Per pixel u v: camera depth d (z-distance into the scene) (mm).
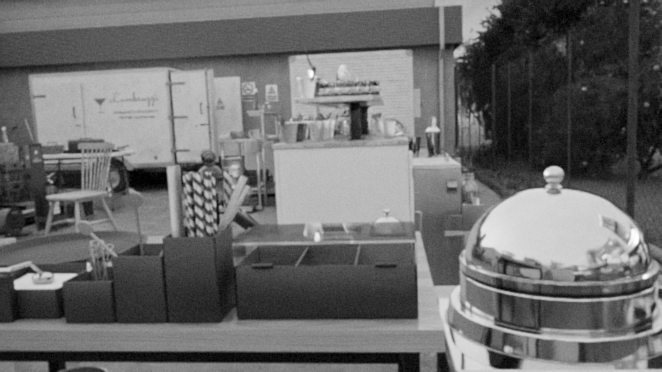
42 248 1265
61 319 798
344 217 2510
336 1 10189
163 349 744
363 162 2472
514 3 11651
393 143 2442
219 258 758
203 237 743
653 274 1286
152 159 8821
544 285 1249
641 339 1226
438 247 2688
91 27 10016
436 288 1786
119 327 756
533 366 1208
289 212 2533
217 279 750
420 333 705
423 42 9463
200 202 745
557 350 1224
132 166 8852
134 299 764
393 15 9459
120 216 6612
